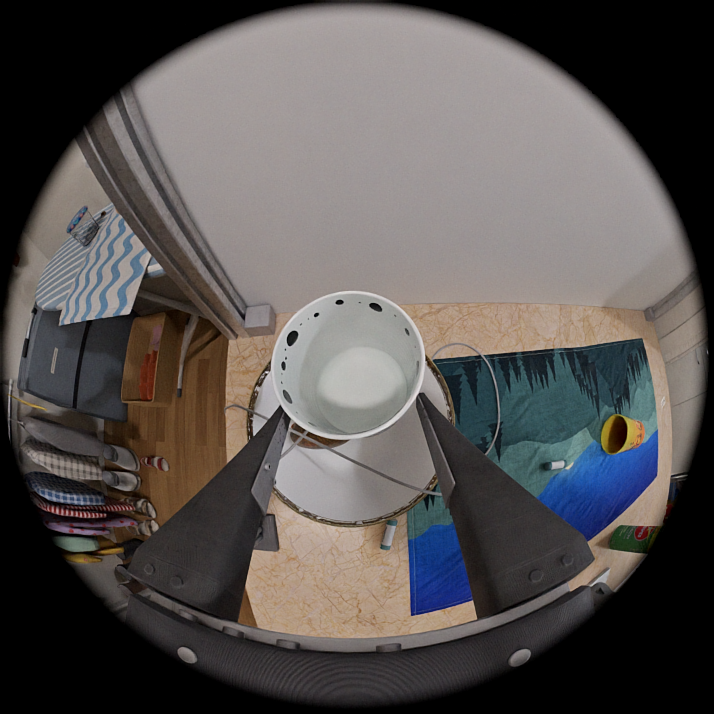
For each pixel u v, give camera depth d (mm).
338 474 338
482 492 78
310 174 197
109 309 311
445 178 205
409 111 139
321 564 307
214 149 150
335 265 330
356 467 349
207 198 198
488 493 76
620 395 386
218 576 52
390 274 358
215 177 178
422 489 266
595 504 311
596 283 364
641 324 456
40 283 365
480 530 64
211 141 141
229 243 265
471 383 398
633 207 161
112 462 992
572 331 435
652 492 286
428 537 321
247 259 297
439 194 225
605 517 296
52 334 554
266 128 144
